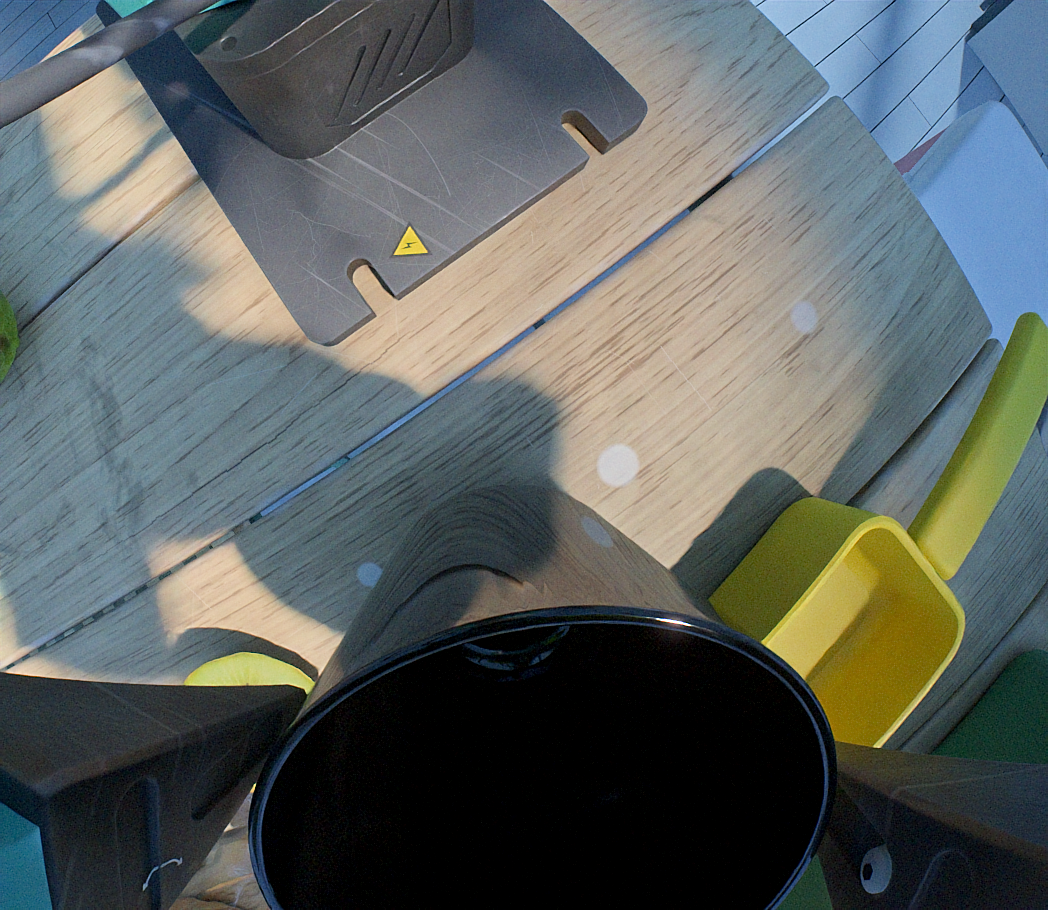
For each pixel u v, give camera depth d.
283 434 0.170
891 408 0.133
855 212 0.142
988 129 0.399
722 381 0.147
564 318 0.159
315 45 0.122
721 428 0.145
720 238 0.151
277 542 0.166
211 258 0.182
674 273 0.153
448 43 0.152
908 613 0.110
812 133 0.148
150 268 0.187
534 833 0.083
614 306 0.156
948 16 0.735
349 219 0.165
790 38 0.817
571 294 0.161
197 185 0.187
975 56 0.714
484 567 0.069
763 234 0.149
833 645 0.123
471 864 0.075
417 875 0.070
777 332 0.145
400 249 0.160
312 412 0.169
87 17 1.129
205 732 0.055
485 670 0.144
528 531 0.084
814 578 0.101
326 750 0.079
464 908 0.064
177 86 0.184
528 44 0.161
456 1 0.135
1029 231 0.376
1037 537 0.109
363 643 0.062
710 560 0.140
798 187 0.148
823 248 0.144
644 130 0.160
